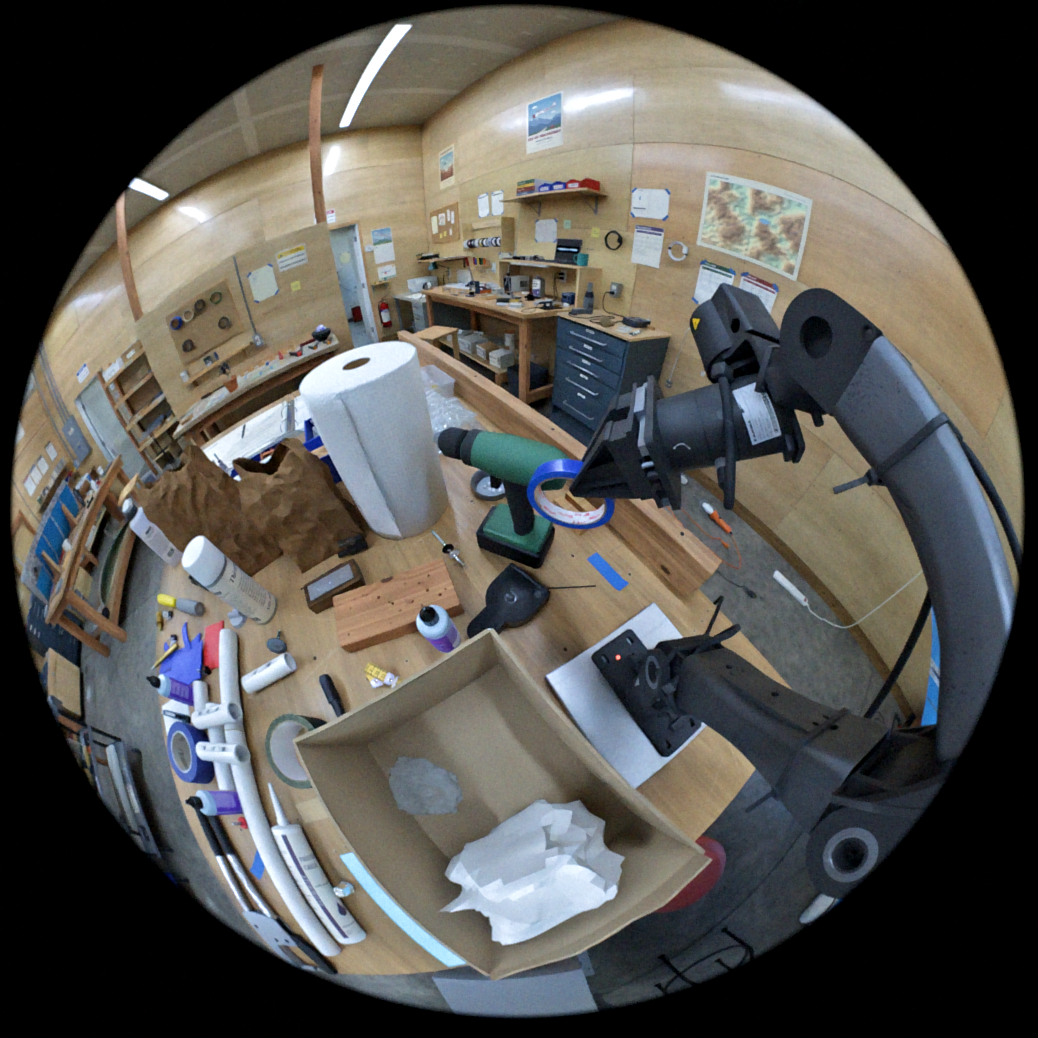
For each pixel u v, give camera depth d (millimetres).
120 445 1769
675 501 203
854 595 1016
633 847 172
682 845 129
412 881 119
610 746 296
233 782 187
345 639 365
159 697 225
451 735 318
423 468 457
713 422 169
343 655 382
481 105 988
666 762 271
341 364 356
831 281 557
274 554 480
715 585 1408
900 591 683
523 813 225
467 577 481
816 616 1190
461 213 2335
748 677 166
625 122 647
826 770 50
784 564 1459
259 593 380
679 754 287
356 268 3182
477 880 109
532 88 646
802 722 91
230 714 248
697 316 183
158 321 772
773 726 105
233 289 1147
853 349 61
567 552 512
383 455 385
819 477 1106
